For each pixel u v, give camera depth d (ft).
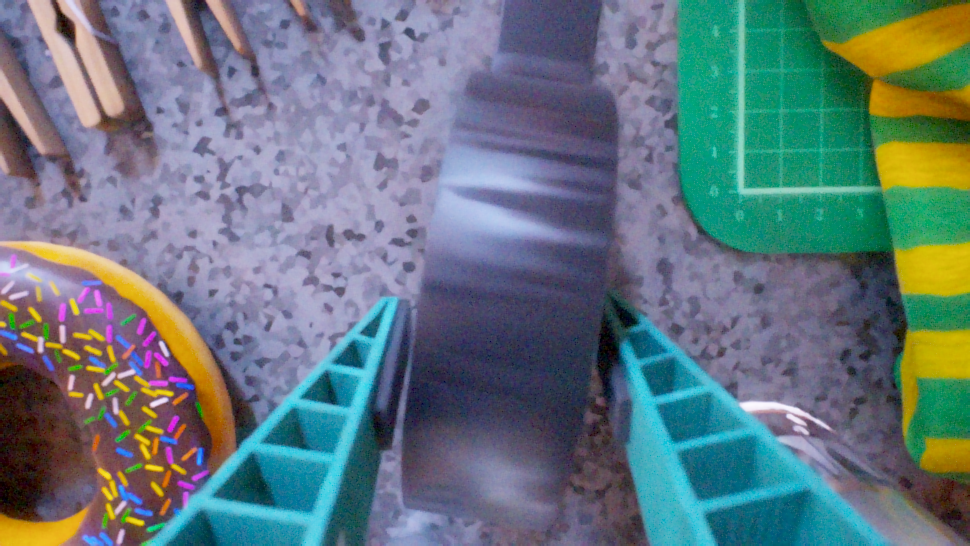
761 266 0.555
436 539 0.582
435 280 0.291
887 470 0.562
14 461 0.593
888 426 0.560
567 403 0.294
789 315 0.557
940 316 0.486
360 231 0.567
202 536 0.224
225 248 0.573
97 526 0.495
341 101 0.561
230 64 0.562
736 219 0.545
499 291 0.290
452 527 0.581
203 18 0.561
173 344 0.508
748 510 0.215
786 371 0.560
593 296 0.289
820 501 0.216
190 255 0.574
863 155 0.537
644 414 0.266
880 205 0.539
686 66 0.538
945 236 0.489
